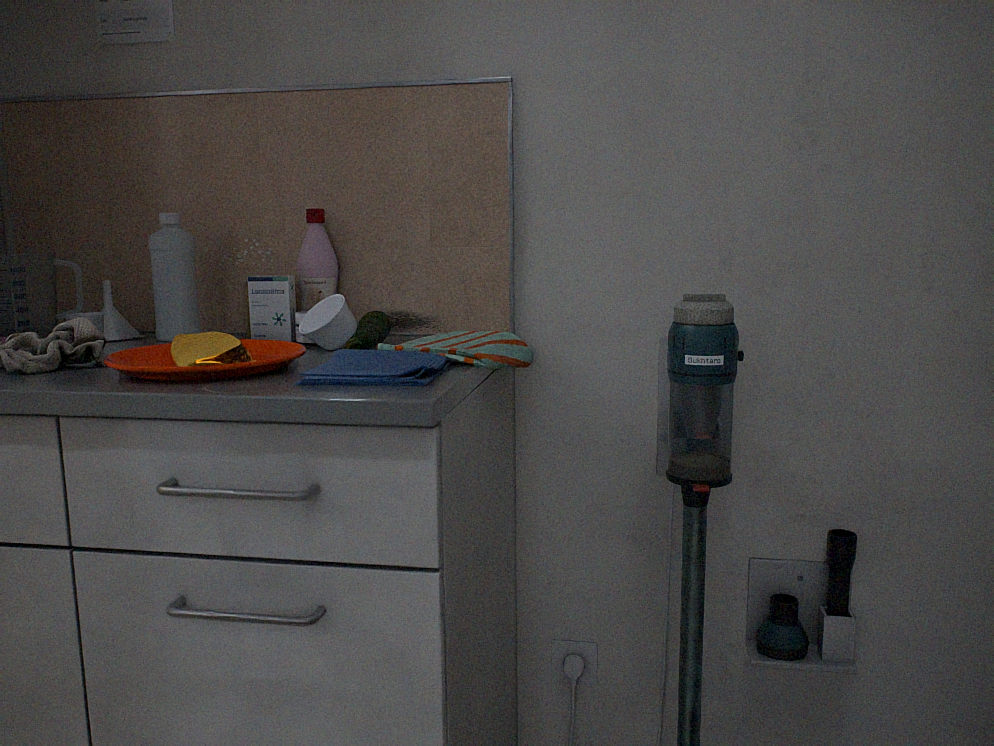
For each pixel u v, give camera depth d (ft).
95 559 3.465
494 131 4.636
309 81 4.814
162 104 4.940
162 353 4.029
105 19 4.957
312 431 3.203
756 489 4.760
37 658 3.597
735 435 4.730
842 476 4.666
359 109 4.745
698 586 4.394
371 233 4.852
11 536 3.517
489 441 4.140
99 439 3.368
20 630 3.588
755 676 4.942
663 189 4.577
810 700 4.909
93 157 5.071
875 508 4.664
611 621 5.040
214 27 4.857
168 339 4.741
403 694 3.322
